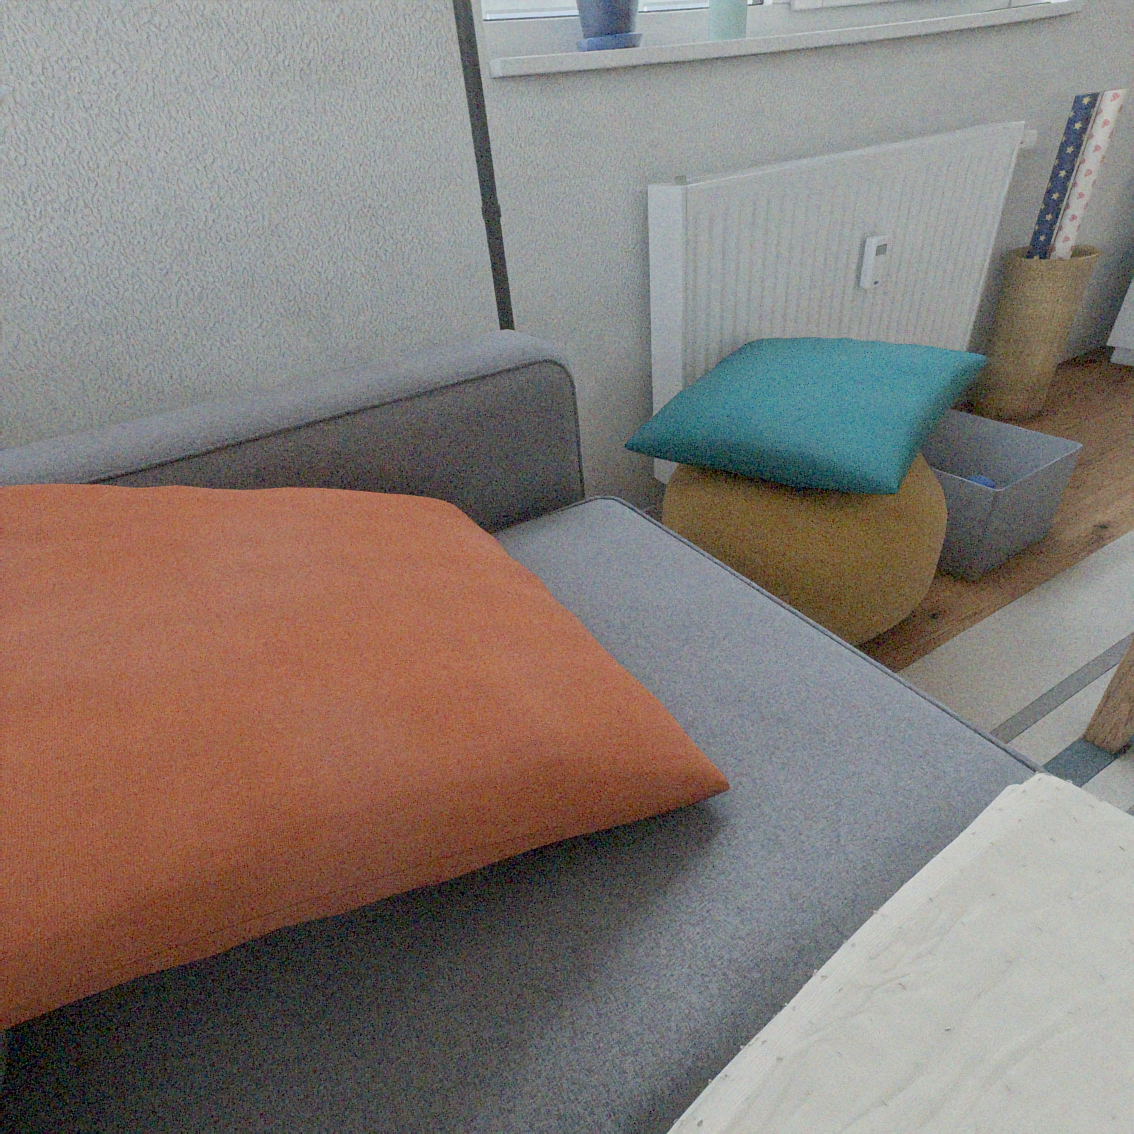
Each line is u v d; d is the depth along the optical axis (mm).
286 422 637
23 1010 231
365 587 405
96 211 829
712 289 1204
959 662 1110
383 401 669
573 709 385
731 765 457
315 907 294
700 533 1072
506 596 454
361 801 302
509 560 525
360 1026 344
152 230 863
